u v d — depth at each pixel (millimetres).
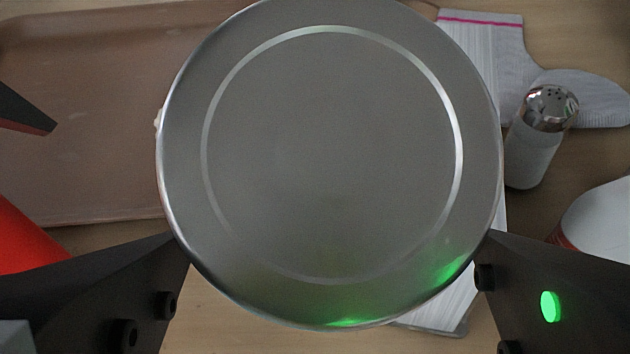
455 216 91
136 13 498
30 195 376
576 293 63
